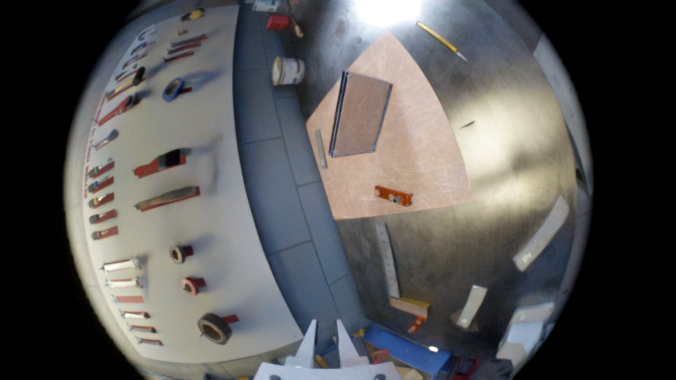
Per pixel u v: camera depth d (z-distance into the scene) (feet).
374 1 0.760
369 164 1.448
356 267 2.007
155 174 1.175
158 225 1.111
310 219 2.047
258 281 1.543
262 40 2.230
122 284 0.509
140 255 0.874
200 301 1.150
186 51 1.418
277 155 2.012
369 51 1.062
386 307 1.617
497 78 0.404
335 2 1.075
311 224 2.039
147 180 1.103
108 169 0.689
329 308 1.883
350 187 1.755
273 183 1.924
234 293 1.378
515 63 0.247
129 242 0.809
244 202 1.670
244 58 2.004
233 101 1.840
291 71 1.890
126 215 0.852
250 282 1.499
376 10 0.806
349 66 1.314
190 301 1.083
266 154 1.948
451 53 0.573
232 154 1.693
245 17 2.136
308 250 1.950
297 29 1.720
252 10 2.017
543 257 0.256
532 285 0.277
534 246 0.336
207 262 1.329
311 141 2.246
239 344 1.171
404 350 1.290
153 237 1.043
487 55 0.384
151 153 1.159
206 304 1.174
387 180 1.315
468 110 0.644
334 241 2.133
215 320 1.026
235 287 1.404
